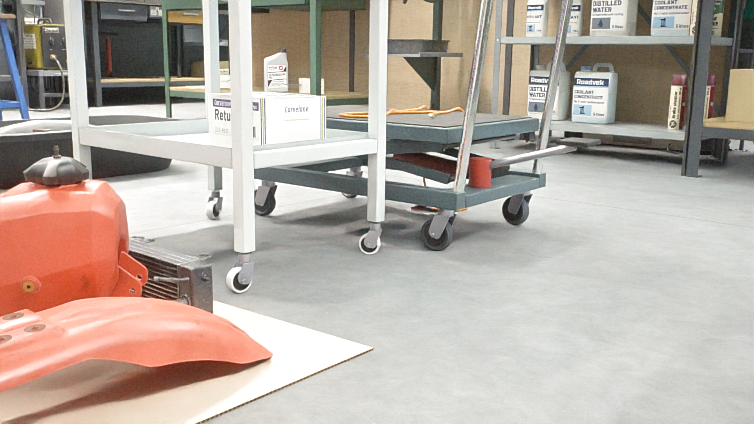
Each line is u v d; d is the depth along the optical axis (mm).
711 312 1428
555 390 1084
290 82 5353
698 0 2952
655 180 2964
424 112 2143
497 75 3815
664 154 3773
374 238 1783
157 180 2795
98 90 6298
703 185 2864
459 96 4466
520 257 1798
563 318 1383
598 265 1739
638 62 3764
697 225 2173
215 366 1139
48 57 5879
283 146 1559
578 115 3706
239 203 1465
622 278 1639
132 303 1030
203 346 1046
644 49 3736
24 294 1102
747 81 2960
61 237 1103
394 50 4000
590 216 2274
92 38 6209
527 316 1391
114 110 6030
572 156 3645
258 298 1470
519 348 1238
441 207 1789
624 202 2503
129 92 7203
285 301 1454
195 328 1048
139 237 1453
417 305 1443
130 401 1021
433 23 4233
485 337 1284
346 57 4985
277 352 1196
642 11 3698
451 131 1759
